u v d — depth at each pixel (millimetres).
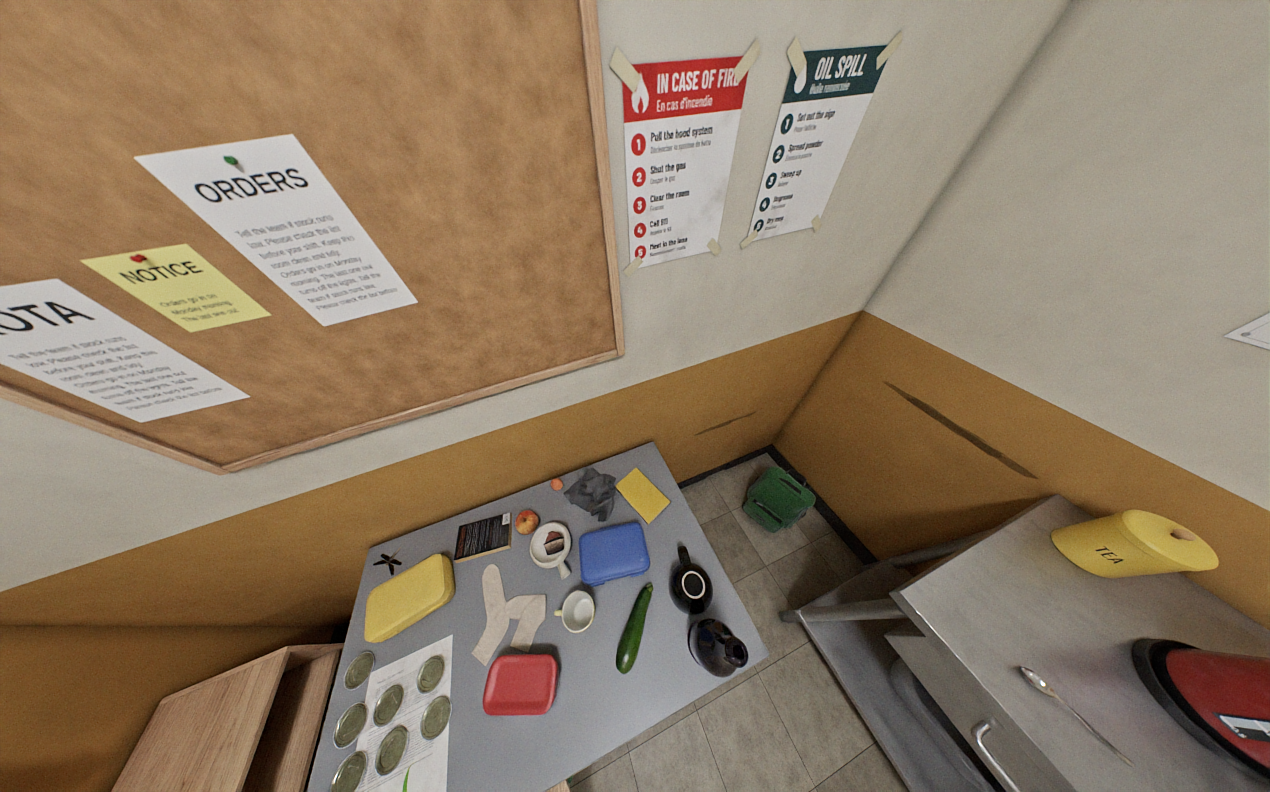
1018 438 756
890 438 1072
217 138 286
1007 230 666
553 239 467
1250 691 416
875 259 842
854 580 1135
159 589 713
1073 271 602
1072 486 695
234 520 648
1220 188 456
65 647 676
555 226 454
